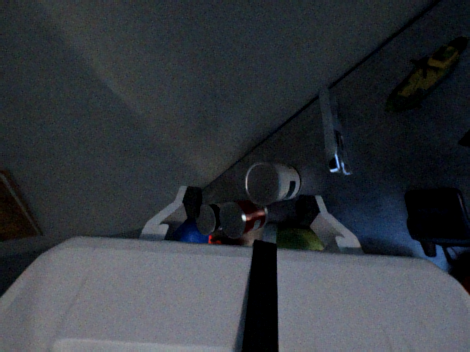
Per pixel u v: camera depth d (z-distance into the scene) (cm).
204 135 43.8
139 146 39.7
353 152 37.3
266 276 7.5
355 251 9.7
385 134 33.4
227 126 43.3
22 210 48.7
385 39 33.4
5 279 81.9
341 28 28.3
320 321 6.8
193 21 21.1
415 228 28.9
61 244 8.2
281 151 50.3
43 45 18.8
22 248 81.3
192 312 6.7
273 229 45.3
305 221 12.5
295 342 6.3
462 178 26.9
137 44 21.5
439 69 25.7
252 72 30.7
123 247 8.3
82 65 21.7
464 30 26.3
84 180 45.4
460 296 7.7
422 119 29.8
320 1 23.5
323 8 24.5
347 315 7.0
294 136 47.2
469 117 26.2
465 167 26.6
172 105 31.9
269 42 26.6
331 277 7.9
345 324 6.8
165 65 24.9
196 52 24.6
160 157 46.7
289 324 6.7
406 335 6.6
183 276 7.6
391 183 33.0
